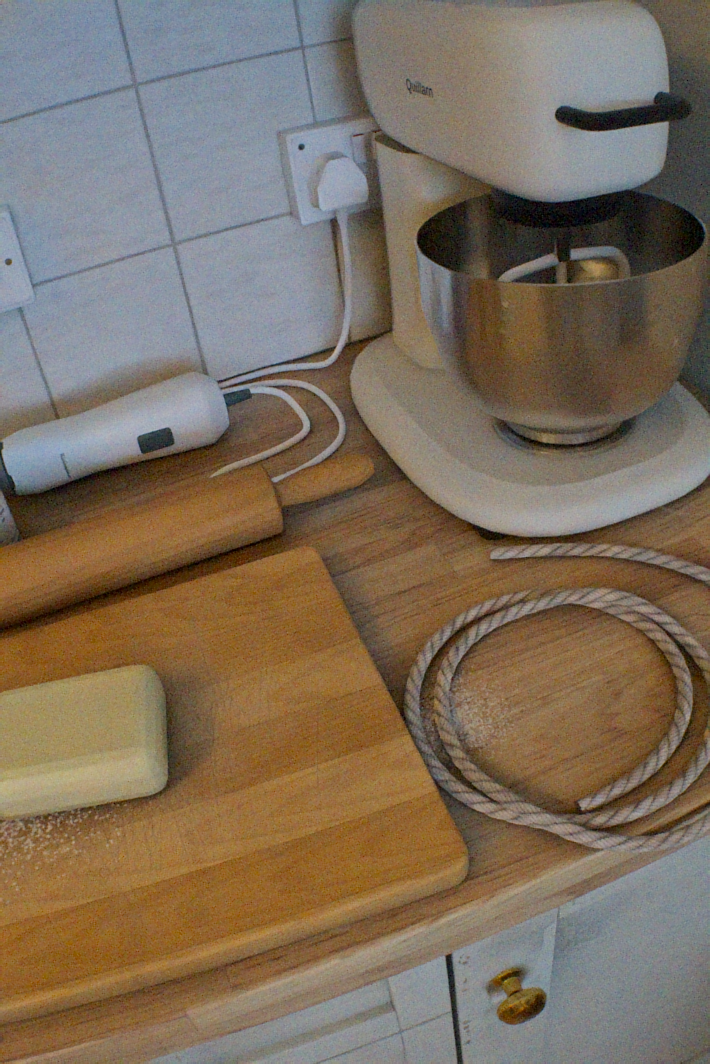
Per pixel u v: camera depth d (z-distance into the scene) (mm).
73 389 851
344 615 577
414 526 667
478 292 546
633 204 643
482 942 505
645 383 571
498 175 529
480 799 462
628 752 479
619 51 462
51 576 620
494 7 480
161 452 780
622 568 596
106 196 760
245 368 898
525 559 619
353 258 869
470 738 506
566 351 543
